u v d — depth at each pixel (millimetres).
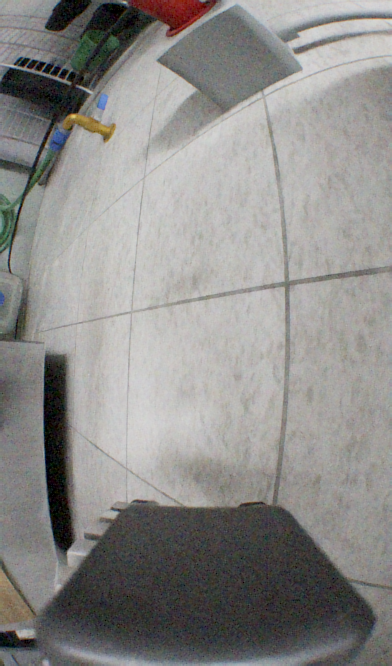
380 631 59
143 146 349
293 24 108
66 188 714
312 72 141
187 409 232
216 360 212
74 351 467
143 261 309
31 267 1016
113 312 356
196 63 161
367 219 127
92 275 431
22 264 1068
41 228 962
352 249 135
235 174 208
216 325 215
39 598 300
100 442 363
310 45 134
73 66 529
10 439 327
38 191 1097
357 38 90
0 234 974
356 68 108
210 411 212
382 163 115
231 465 190
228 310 206
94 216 464
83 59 500
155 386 270
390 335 117
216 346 213
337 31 103
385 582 84
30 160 962
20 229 1053
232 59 152
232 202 210
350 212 135
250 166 196
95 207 468
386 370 118
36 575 311
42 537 336
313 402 149
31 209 1081
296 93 157
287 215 170
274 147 178
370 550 101
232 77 175
